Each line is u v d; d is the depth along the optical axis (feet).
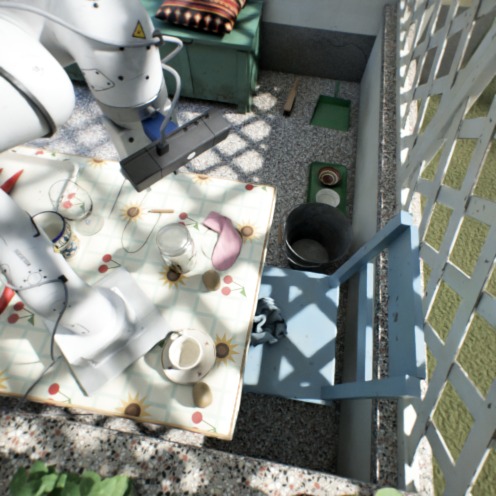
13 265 1.626
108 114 1.198
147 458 2.015
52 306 1.616
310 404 4.322
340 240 5.000
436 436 2.518
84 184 3.007
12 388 2.285
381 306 3.535
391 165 4.341
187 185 3.025
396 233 2.487
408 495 1.974
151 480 1.969
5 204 1.596
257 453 4.246
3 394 2.281
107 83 1.059
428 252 3.143
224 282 2.640
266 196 2.992
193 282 2.635
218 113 1.240
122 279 2.582
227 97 6.435
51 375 2.324
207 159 6.232
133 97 1.124
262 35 6.664
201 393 2.150
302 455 4.247
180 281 2.636
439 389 2.534
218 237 2.808
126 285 2.562
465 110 2.898
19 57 0.881
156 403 2.262
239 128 6.574
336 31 6.358
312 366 3.295
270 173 6.124
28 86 0.893
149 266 2.684
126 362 2.324
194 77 6.170
